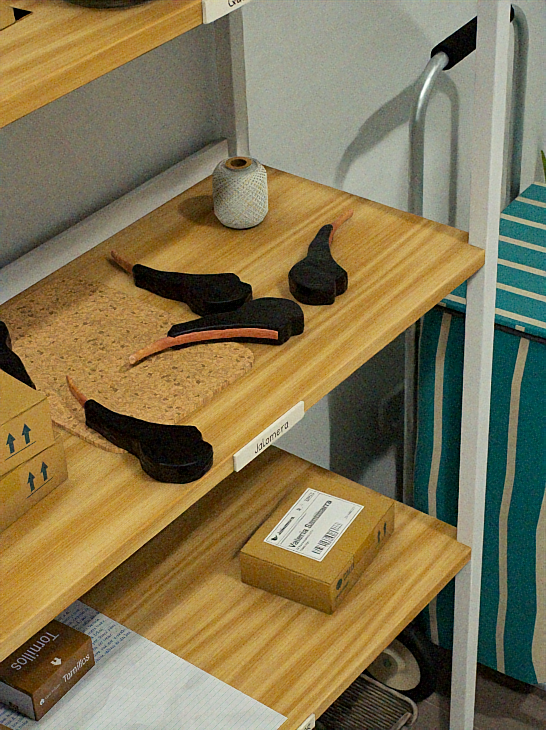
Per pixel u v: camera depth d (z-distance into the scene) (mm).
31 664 1512
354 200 1556
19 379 1286
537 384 1761
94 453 1233
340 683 1533
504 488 1871
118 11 995
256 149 1710
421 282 1424
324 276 1402
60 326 1379
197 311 1390
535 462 1823
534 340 1732
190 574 1669
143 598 1641
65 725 1499
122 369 1321
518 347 1754
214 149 1603
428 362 1840
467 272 1454
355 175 1896
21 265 1425
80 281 1441
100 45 951
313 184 1587
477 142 1412
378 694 1878
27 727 1499
